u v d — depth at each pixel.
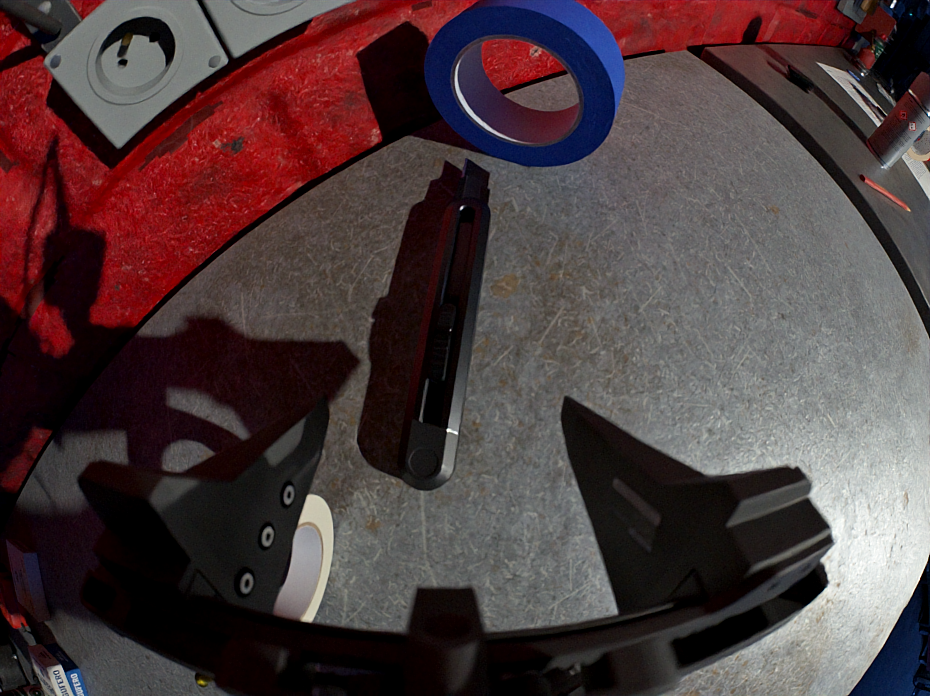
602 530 0.095
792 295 0.193
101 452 0.187
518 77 0.268
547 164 0.218
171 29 0.073
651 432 0.176
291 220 0.228
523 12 0.120
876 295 0.187
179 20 0.072
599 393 0.184
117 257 0.175
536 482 0.173
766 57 0.308
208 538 0.057
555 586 0.156
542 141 0.202
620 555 0.084
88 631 0.136
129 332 0.229
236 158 0.193
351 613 0.156
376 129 0.247
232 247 0.226
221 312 0.211
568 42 0.128
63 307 0.157
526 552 0.163
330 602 0.159
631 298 0.197
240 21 0.092
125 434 0.190
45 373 0.176
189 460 0.184
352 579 0.162
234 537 0.066
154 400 0.196
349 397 0.190
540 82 0.260
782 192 0.220
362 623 0.154
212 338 0.206
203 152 0.171
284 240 0.223
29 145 0.067
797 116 0.258
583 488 0.107
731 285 0.197
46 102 0.061
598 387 0.184
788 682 0.109
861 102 0.307
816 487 0.154
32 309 0.137
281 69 0.165
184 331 0.209
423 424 0.168
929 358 0.161
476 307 0.187
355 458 0.181
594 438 0.101
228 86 0.150
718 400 0.178
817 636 0.117
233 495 0.067
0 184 0.064
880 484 0.142
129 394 0.199
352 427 0.186
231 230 0.240
